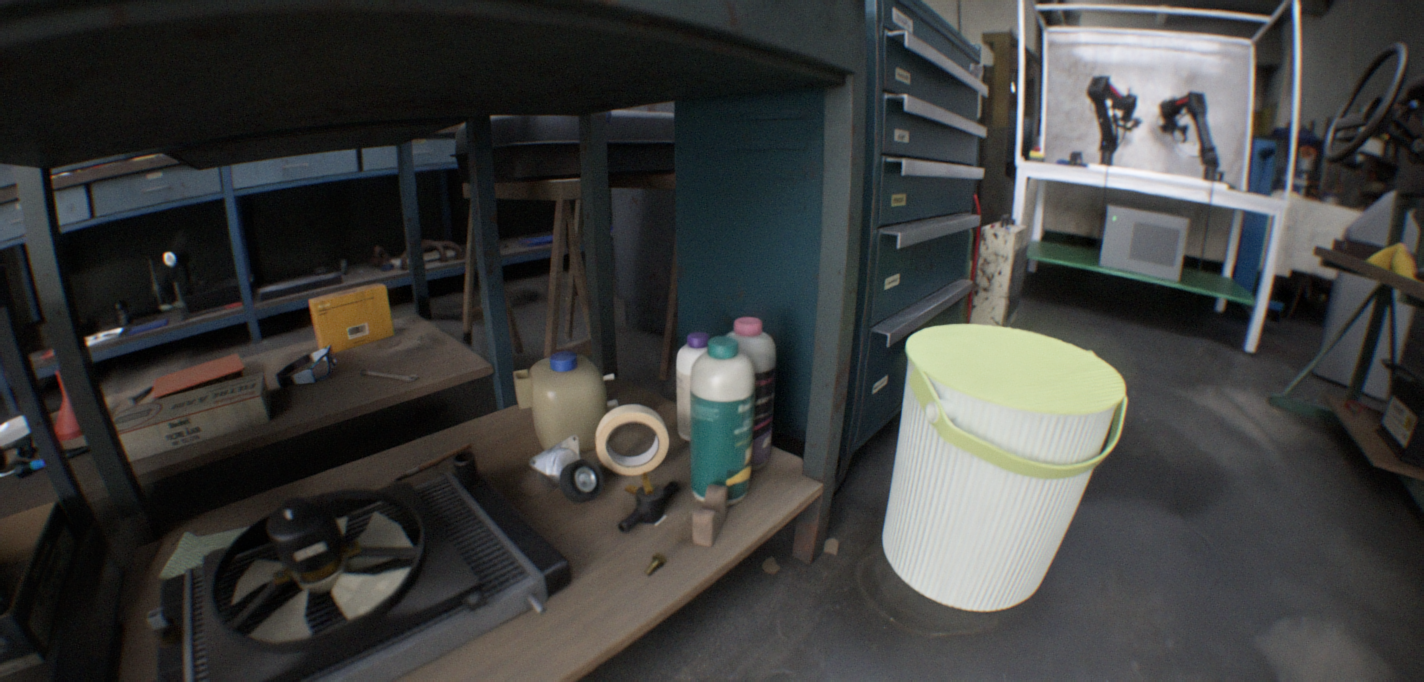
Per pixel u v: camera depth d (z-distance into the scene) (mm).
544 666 442
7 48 96
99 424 442
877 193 724
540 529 646
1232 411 1107
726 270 962
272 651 334
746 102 833
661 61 449
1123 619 570
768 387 735
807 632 659
